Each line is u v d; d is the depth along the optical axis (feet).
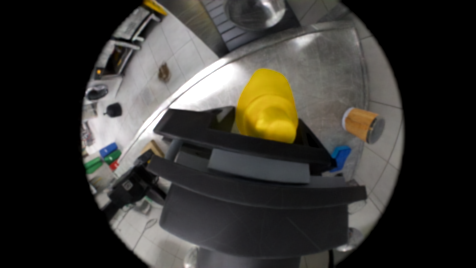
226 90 0.712
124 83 3.211
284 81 0.260
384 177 0.482
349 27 0.351
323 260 0.481
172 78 3.220
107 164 4.369
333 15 0.394
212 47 0.511
